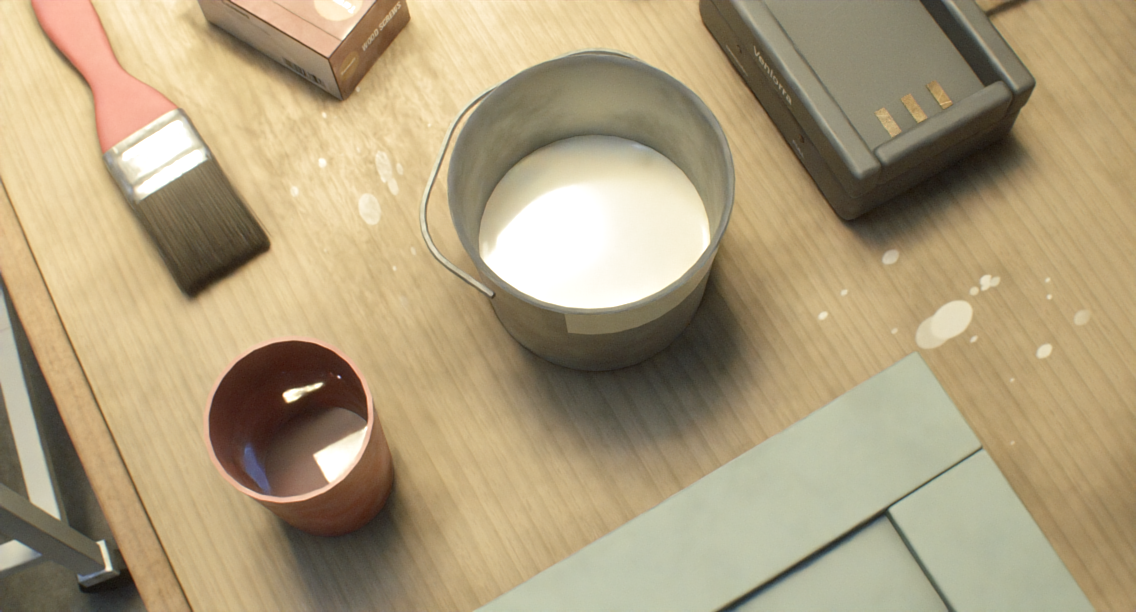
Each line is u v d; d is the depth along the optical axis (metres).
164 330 0.752
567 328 0.664
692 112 0.680
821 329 0.742
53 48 0.817
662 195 0.729
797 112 0.738
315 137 0.790
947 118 0.717
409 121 0.792
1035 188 0.767
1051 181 0.768
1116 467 0.711
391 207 0.774
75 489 1.630
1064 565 0.646
